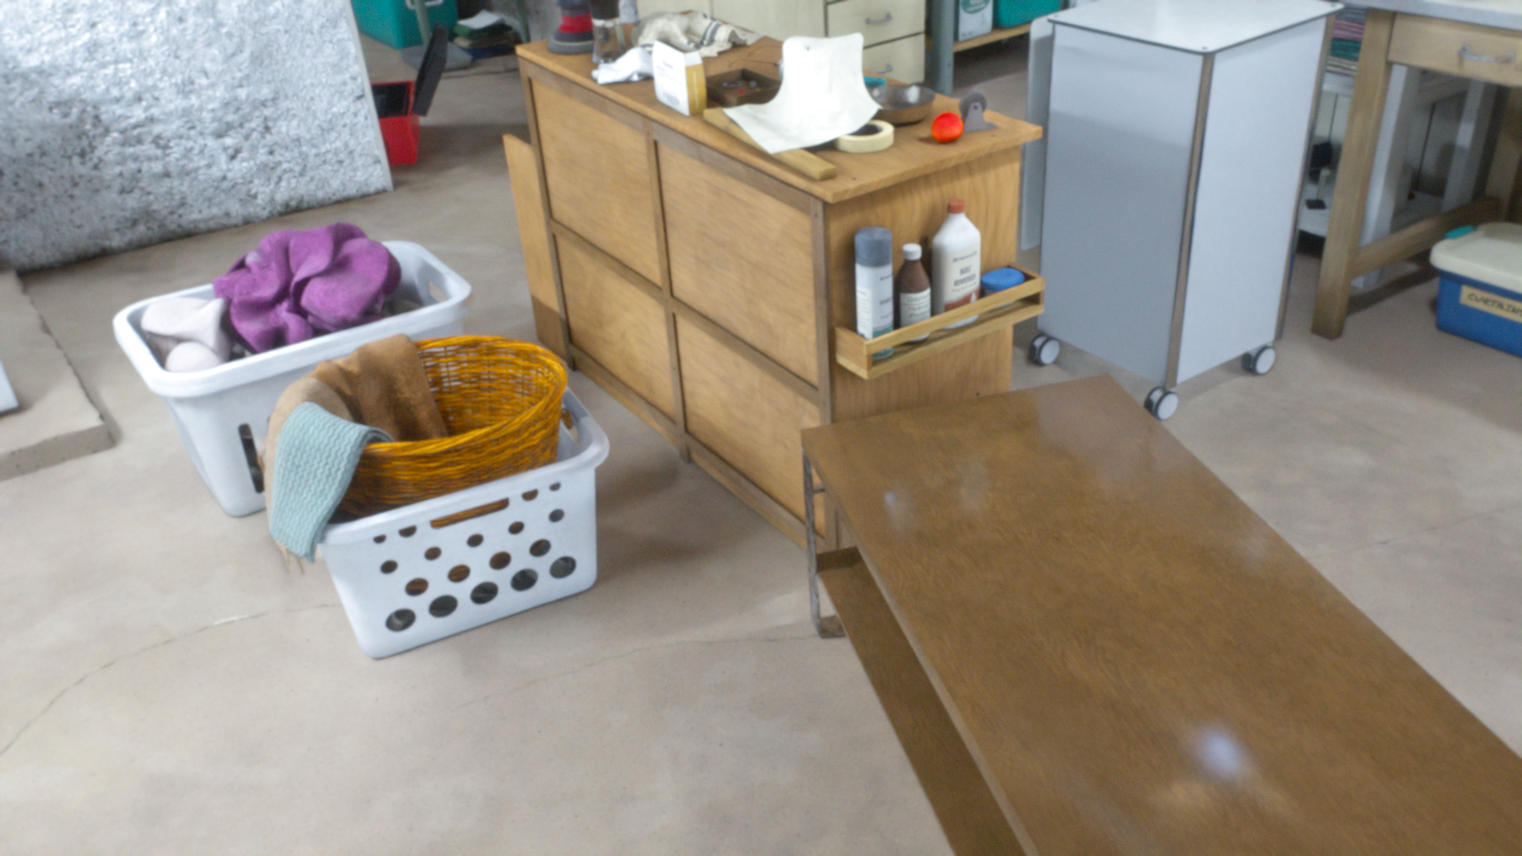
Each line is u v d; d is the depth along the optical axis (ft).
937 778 6.890
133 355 9.899
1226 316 10.709
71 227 14.532
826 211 7.850
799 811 7.462
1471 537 9.304
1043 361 11.618
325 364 8.720
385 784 7.837
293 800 7.787
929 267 8.487
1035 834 5.363
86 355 12.801
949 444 7.871
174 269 14.455
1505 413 10.616
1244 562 6.780
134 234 14.873
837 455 7.833
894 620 7.970
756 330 9.012
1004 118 8.671
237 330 10.243
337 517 9.463
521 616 9.068
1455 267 11.329
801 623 8.834
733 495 10.181
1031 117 11.048
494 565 8.880
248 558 9.845
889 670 7.598
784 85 8.940
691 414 10.310
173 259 14.688
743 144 8.542
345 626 9.098
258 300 10.192
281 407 8.372
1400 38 10.390
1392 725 5.800
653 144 9.330
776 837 7.316
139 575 9.751
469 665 8.673
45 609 9.483
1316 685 6.017
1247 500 9.785
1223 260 10.401
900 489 7.491
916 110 8.577
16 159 14.080
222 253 14.780
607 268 10.674
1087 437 7.857
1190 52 9.380
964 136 8.428
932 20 17.801
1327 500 9.740
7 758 8.263
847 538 9.032
